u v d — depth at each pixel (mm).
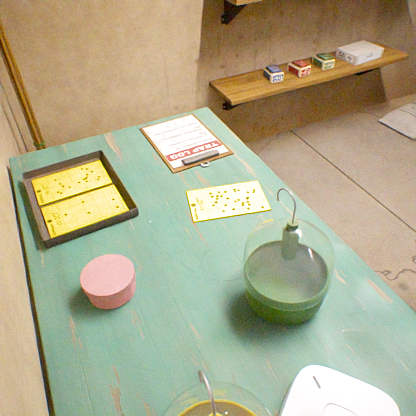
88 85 1896
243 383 572
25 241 802
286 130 2577
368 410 498
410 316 639
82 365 603
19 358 506
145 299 686
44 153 1034
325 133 2540
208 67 2095
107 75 1905
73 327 652
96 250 775
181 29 1921
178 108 2165
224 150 1000
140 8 1790
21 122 1867
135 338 632
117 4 1743
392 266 1737
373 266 1741
